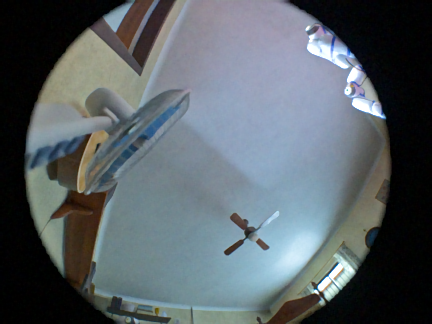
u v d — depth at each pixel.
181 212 2.372
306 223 2.974
